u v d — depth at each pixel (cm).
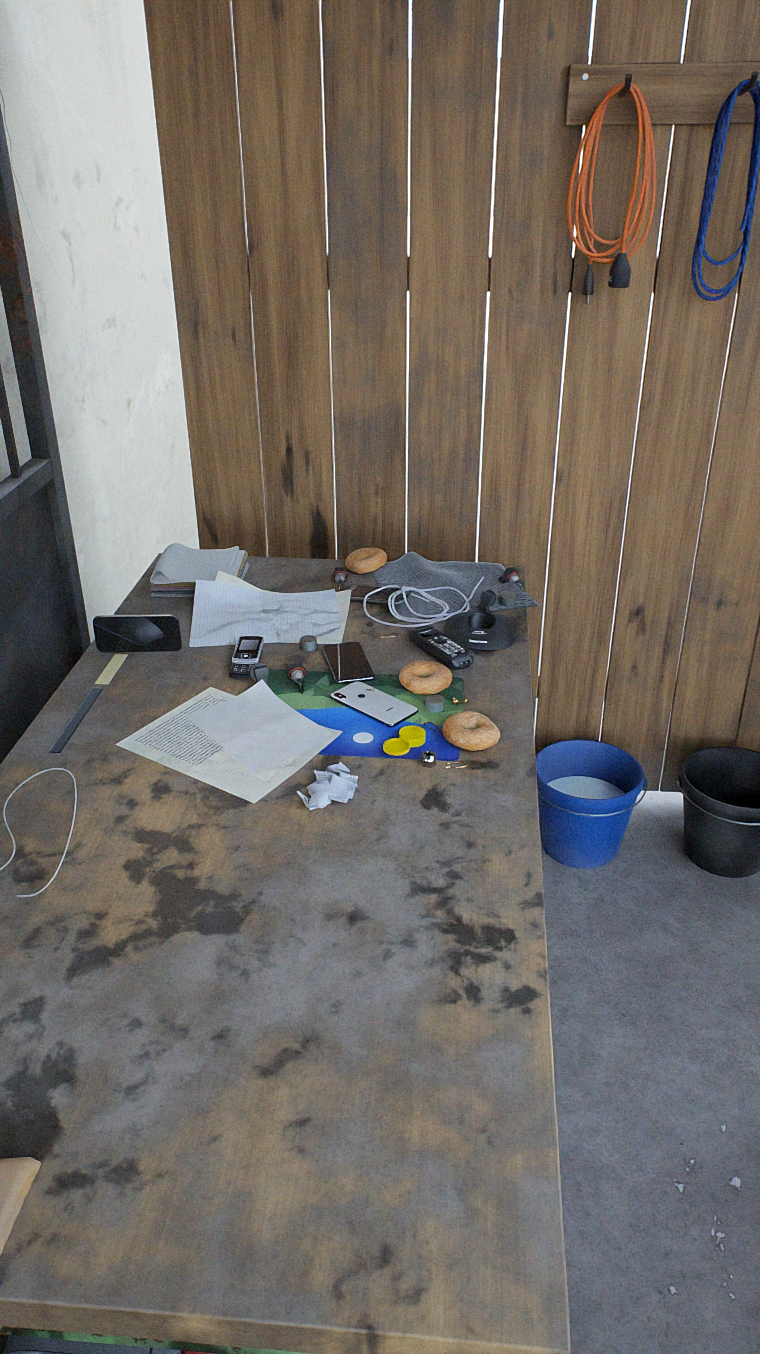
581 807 244.6
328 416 238.3
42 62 219.4
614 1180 184.5
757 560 245.6
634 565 249.0
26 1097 104.1
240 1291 87.3
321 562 223.4
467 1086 104.9
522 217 214.4
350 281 223.6
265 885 131.6
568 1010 218.3
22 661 203.5
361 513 249.0
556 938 236.9
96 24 247.7
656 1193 182.4
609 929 239.4
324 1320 85.3
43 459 207.7
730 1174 185.6
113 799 147.9
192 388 238.1
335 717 166.8
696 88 198.8
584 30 198.0
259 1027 111.6
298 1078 105.8
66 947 122.3
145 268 288.2
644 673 262.9
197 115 211.0
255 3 200.9
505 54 201.0
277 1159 97.9
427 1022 112.1
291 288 225.4
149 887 131.4
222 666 182.5
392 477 243.9
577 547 248.1
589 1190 182.9
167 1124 101.3
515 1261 89.4
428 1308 86.0
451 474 242.2
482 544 250.0
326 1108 102.7
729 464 235.1
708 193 203.0
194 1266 89.2
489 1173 96.6
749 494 238.1
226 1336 86.6
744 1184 184.0
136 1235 91.6
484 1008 113.8
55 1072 106.7
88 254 247.4
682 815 277.3
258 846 138.5
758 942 235.8
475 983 117.0
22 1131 100.8
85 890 131.0
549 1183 95.7
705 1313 164.9
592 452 236.7
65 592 223.0
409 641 190.7
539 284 220.3
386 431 238.7
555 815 251.4
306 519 251.1
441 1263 89.3
